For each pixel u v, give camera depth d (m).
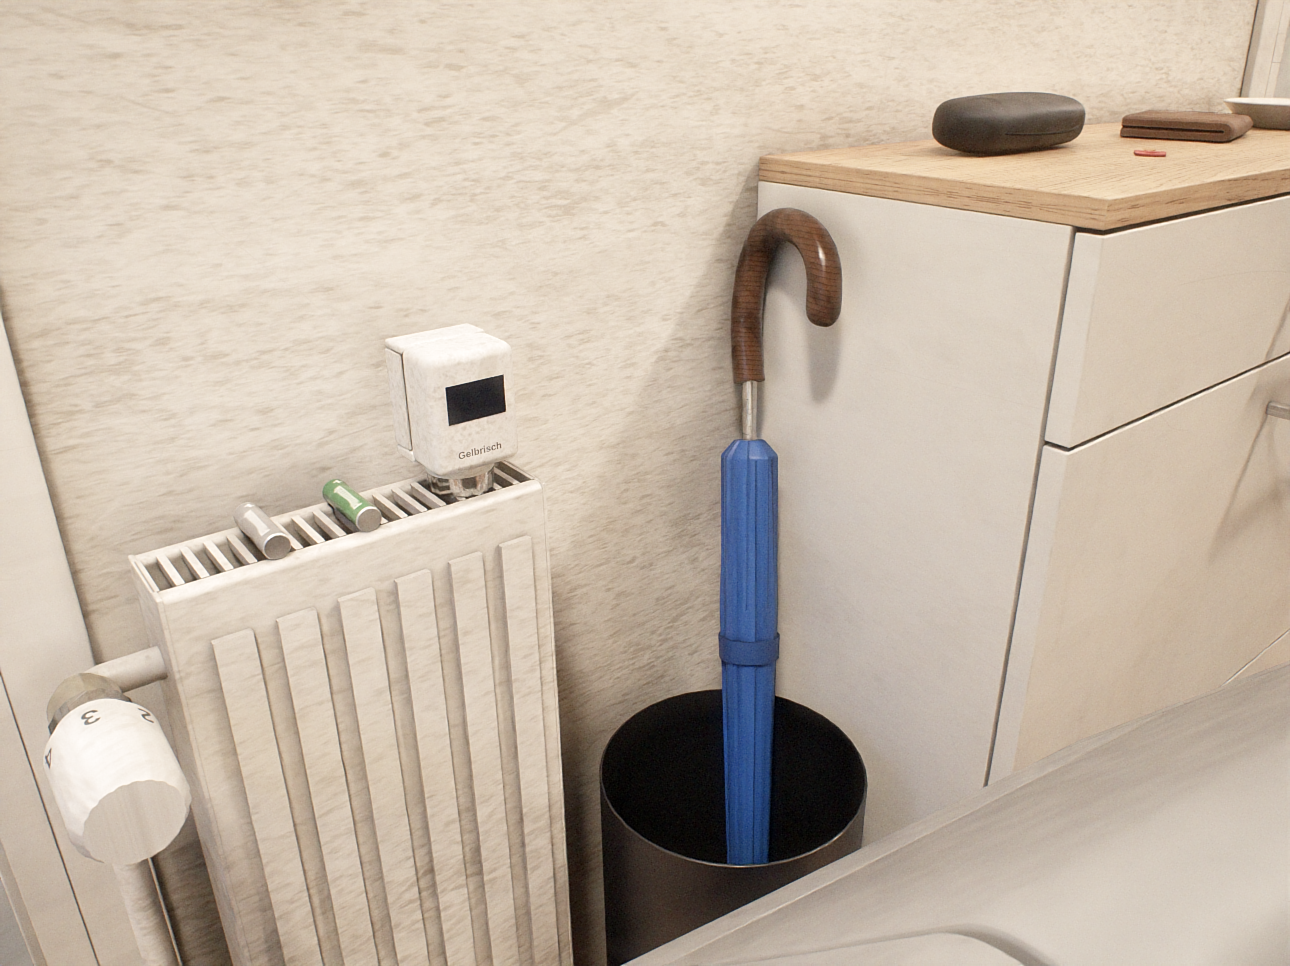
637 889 0.710
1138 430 0.662
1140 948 0.158
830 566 0.803
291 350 0.579
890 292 0.685
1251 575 0.905
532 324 0.675
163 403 0.543
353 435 0.620
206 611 0.491
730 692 0.797
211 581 0.492
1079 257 0.572
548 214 0.656
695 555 0.847
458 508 0.567
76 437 0.521
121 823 0.405
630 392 0.747
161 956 0.559
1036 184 0.599
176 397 0.547
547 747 0.668
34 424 0.507
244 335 0.559
